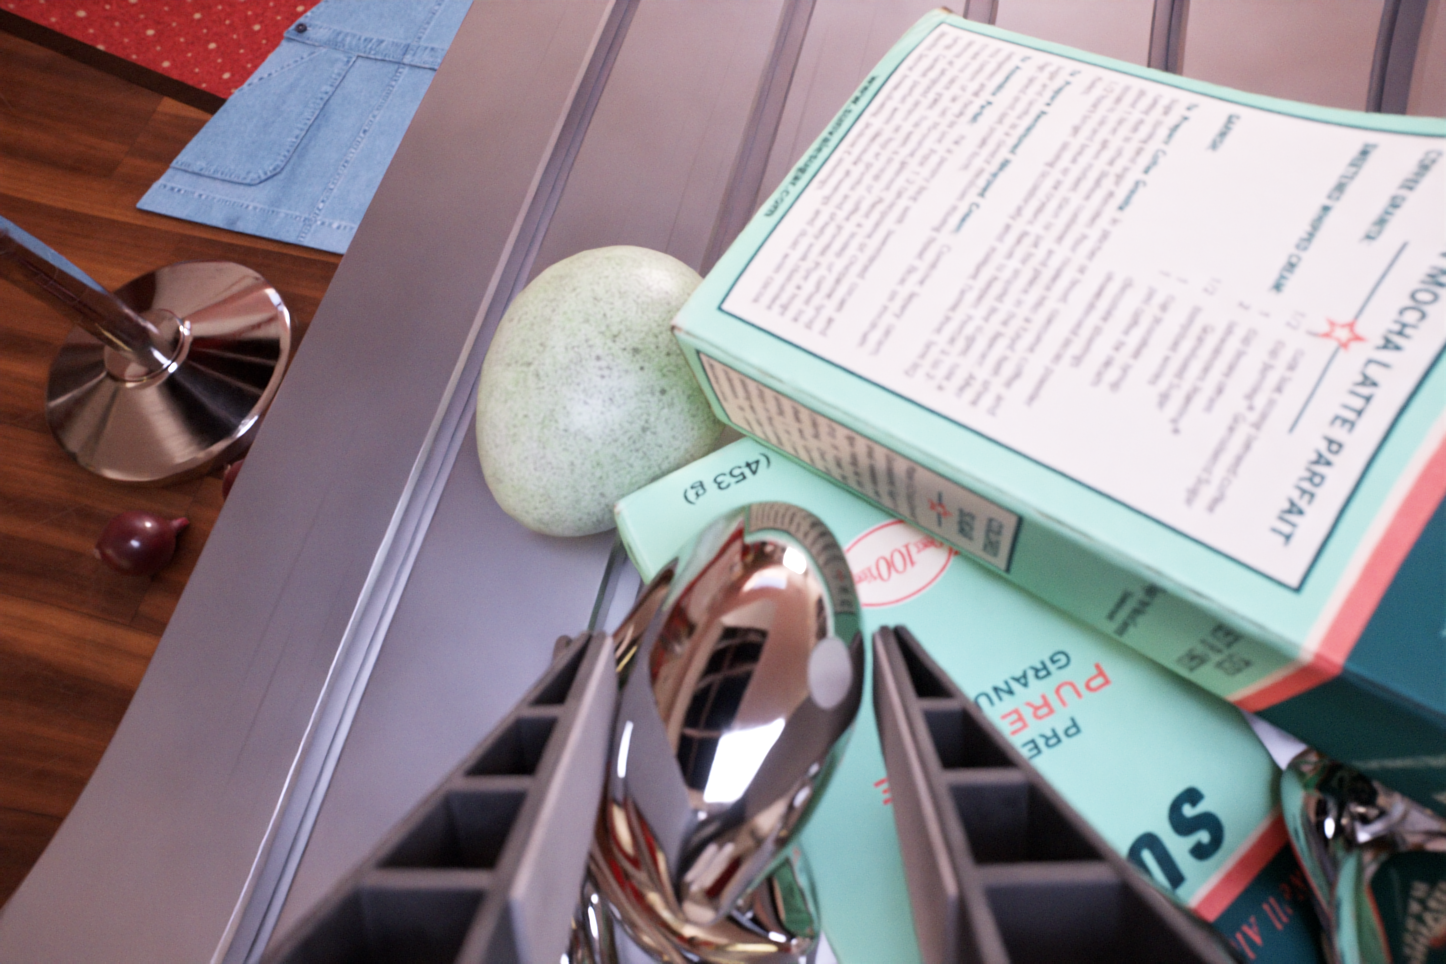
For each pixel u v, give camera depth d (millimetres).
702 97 280
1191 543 119
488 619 220
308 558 230
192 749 213
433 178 276
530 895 84
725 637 120
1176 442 124
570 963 150
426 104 288
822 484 179
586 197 268
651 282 191
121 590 991
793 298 150
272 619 224
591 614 218
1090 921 79
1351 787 145
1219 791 155
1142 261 136
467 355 251
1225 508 120
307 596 226
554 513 183
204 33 1333
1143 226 138
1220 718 160
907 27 285
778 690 116
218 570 231
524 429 179
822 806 159
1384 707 109
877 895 153
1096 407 129
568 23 298
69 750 926
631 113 280
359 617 224
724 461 184
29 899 204
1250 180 138
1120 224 139
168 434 1014
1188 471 122
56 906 202
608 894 141
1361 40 267
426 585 225
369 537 231
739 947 126
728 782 112
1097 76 155
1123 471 125
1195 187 139
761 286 153
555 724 111
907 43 168
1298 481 118
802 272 151
